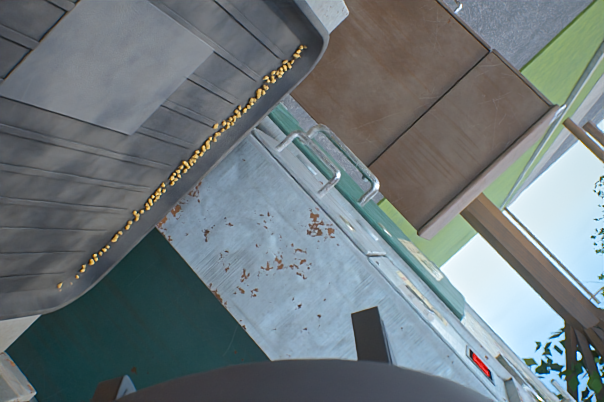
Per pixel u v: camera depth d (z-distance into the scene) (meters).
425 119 1.933
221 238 0.810
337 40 2.004
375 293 0.771
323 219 0.788
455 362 0.749
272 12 0.636
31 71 0.458
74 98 0.516
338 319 0.777
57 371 1.038
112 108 0.565
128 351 1.018
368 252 0.779
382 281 0.770
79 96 0.519
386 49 1.975
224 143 0.773
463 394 0.077
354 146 1.972
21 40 0.429
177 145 0.714
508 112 1.891
